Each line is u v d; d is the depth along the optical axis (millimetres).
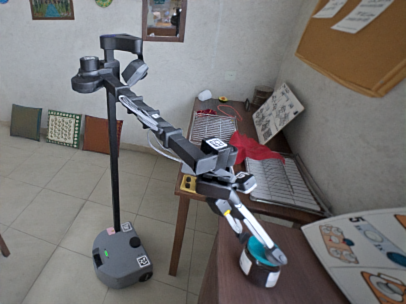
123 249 1447
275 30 1680
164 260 1532
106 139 2503
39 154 2634
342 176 912
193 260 1523
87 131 2582
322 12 1242
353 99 927
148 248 1614
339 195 918
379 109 838
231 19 1750
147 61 2127
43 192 2116
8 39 2566
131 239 1490
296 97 1379
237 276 647
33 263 1534
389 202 785
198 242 1638
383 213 657
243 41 1788
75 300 1335
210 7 1764
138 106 703
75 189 2137
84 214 1888
